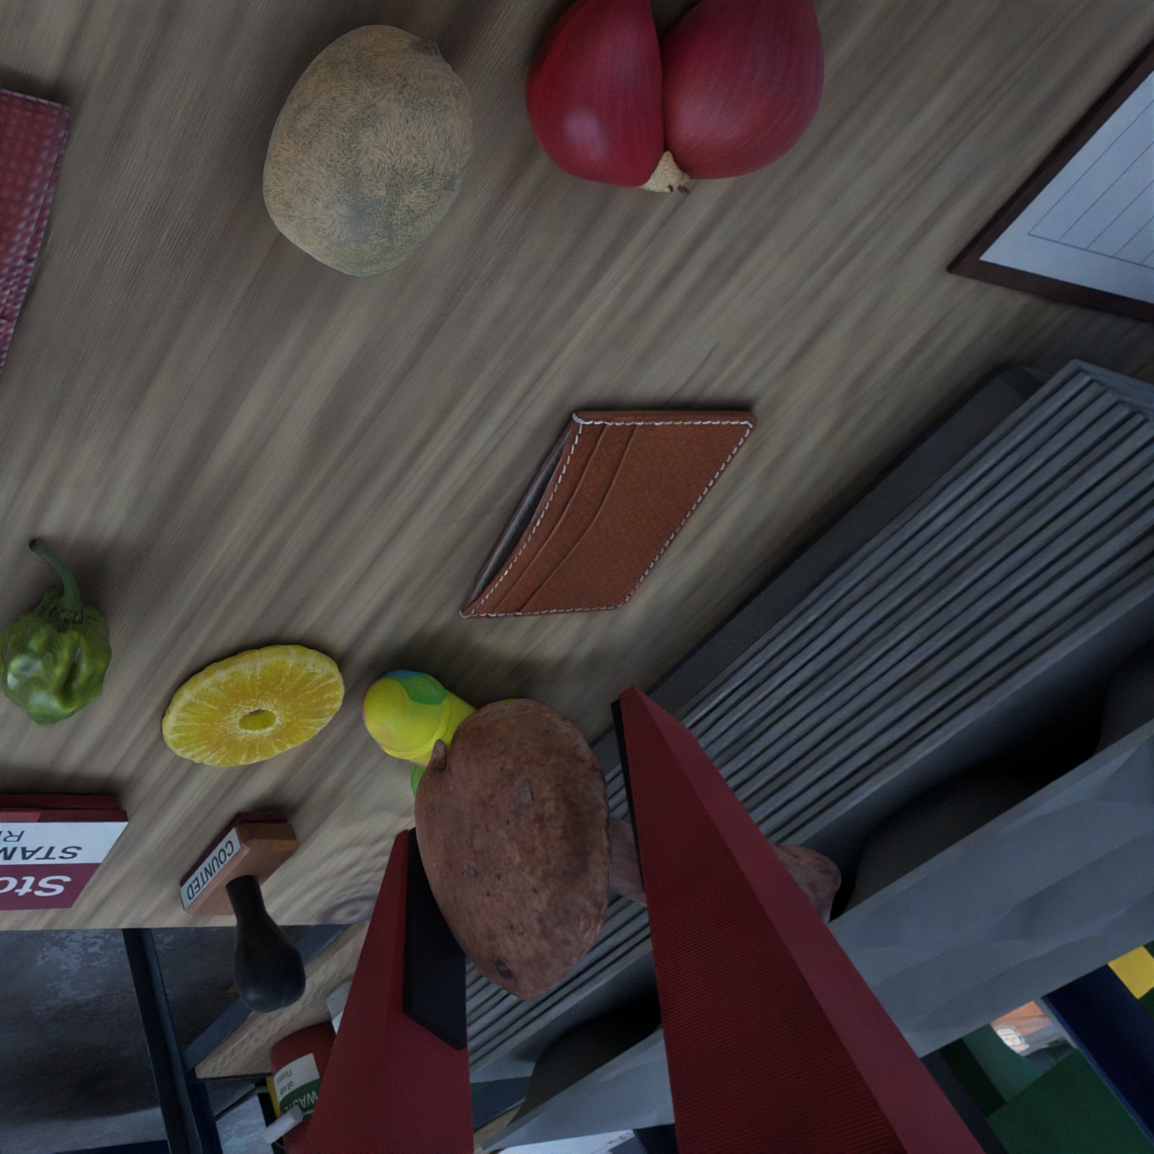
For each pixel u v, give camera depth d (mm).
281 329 305
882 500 414
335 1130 141
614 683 491
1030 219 335
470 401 342
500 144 279
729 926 111
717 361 355
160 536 354
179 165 263
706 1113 100
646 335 339
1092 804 388
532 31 259
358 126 223
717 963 109
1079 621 344
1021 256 346
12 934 2455
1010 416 367
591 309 326
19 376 296
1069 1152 1772
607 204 300
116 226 271
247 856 490
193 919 568
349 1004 156
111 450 323
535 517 375
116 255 276
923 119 304
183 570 369
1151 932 512
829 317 352
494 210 293
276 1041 1806
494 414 349
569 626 449
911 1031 550
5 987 2648
